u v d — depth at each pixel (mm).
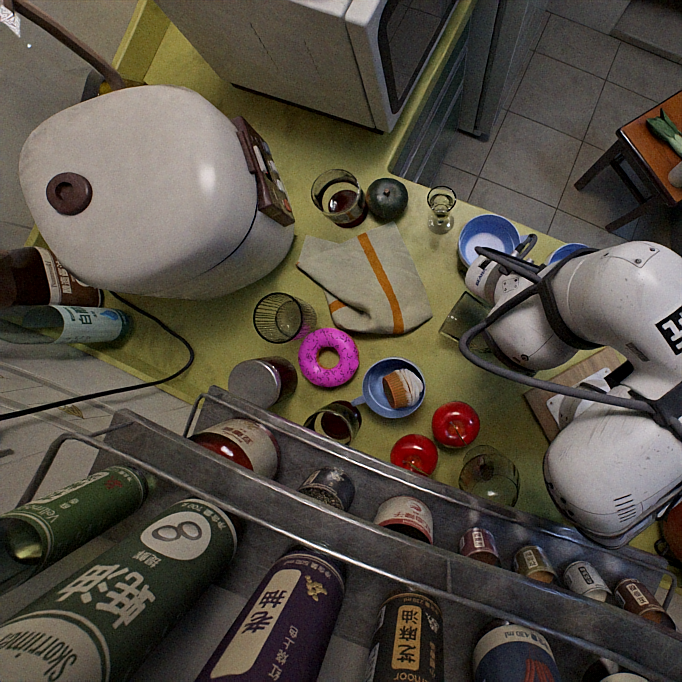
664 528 609
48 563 217
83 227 410
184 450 297
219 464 296
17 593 245
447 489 443
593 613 291
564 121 1434
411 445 581
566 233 1417
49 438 382
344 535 294
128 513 269
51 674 152
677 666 289
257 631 192
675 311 211
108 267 414
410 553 293
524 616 291
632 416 225
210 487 295
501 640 258
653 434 214
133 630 178
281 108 671
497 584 292
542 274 359
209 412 447
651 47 1423
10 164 560
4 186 564
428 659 219
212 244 440
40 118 570
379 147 667
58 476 339
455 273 658
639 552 439
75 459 367
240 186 447
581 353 653
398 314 629
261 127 669
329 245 659
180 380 647
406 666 209
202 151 416
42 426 396
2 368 475
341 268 645
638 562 414
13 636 158
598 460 220
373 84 481
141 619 182
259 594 224
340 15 370
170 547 217
